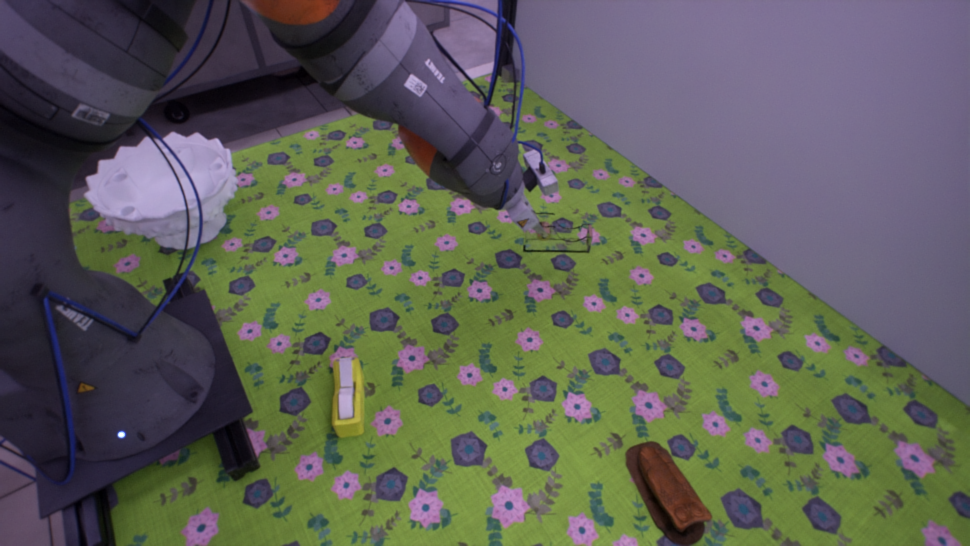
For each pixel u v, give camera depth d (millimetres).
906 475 765
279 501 720
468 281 998
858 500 739
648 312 958
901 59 732
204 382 770
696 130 1073
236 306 945
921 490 751
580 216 1132
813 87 846
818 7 793
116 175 1001
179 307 883
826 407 837
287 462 756
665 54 1061
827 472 765
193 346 772
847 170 854
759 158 979
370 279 996
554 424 806
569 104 1380
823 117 852
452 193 1174
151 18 444
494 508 720
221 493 725
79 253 1023
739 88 955
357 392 784
